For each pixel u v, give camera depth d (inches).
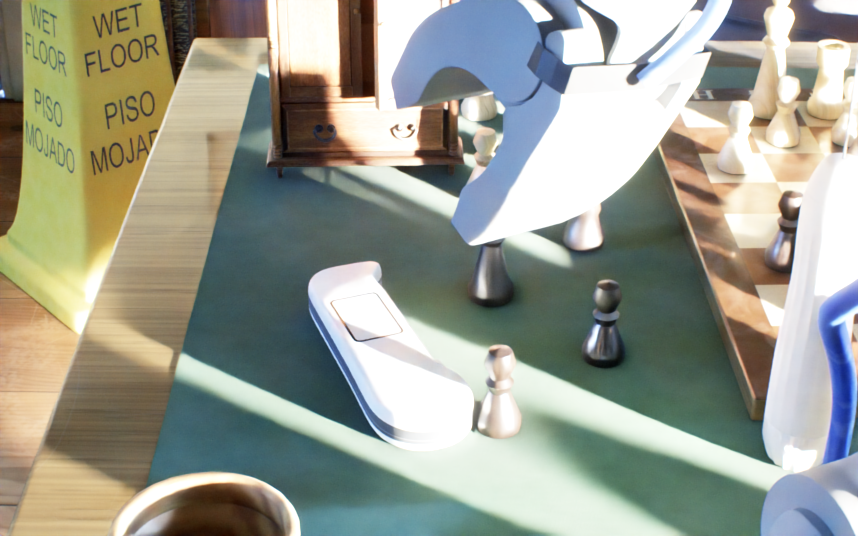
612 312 30.25
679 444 28.34
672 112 25.13
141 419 29.04
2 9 111.84
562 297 33.02
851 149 37.43
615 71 23.05
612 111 24.32
